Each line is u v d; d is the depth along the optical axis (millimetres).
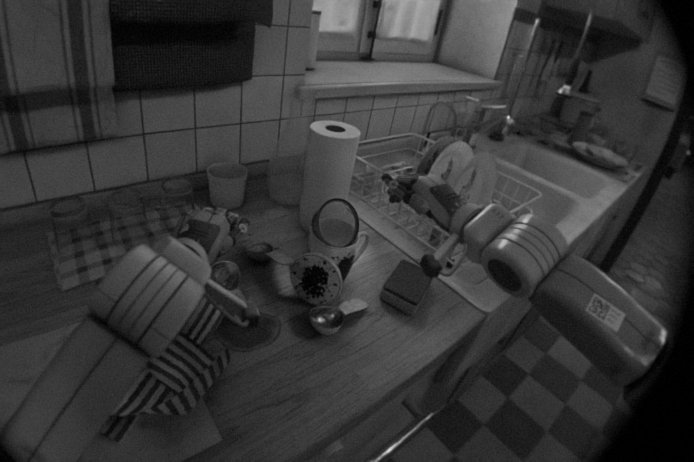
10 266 557
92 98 604
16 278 537
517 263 284
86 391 196
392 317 572
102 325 215
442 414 1300
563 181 1417
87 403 195
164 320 212
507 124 1099
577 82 1258
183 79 681
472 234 328
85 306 514
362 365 488
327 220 611
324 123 704
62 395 192
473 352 684
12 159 593
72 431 189
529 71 1598
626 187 1222
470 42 1496
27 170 617
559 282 273
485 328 634
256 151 906
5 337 440
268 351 492
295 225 771
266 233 734
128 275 213
